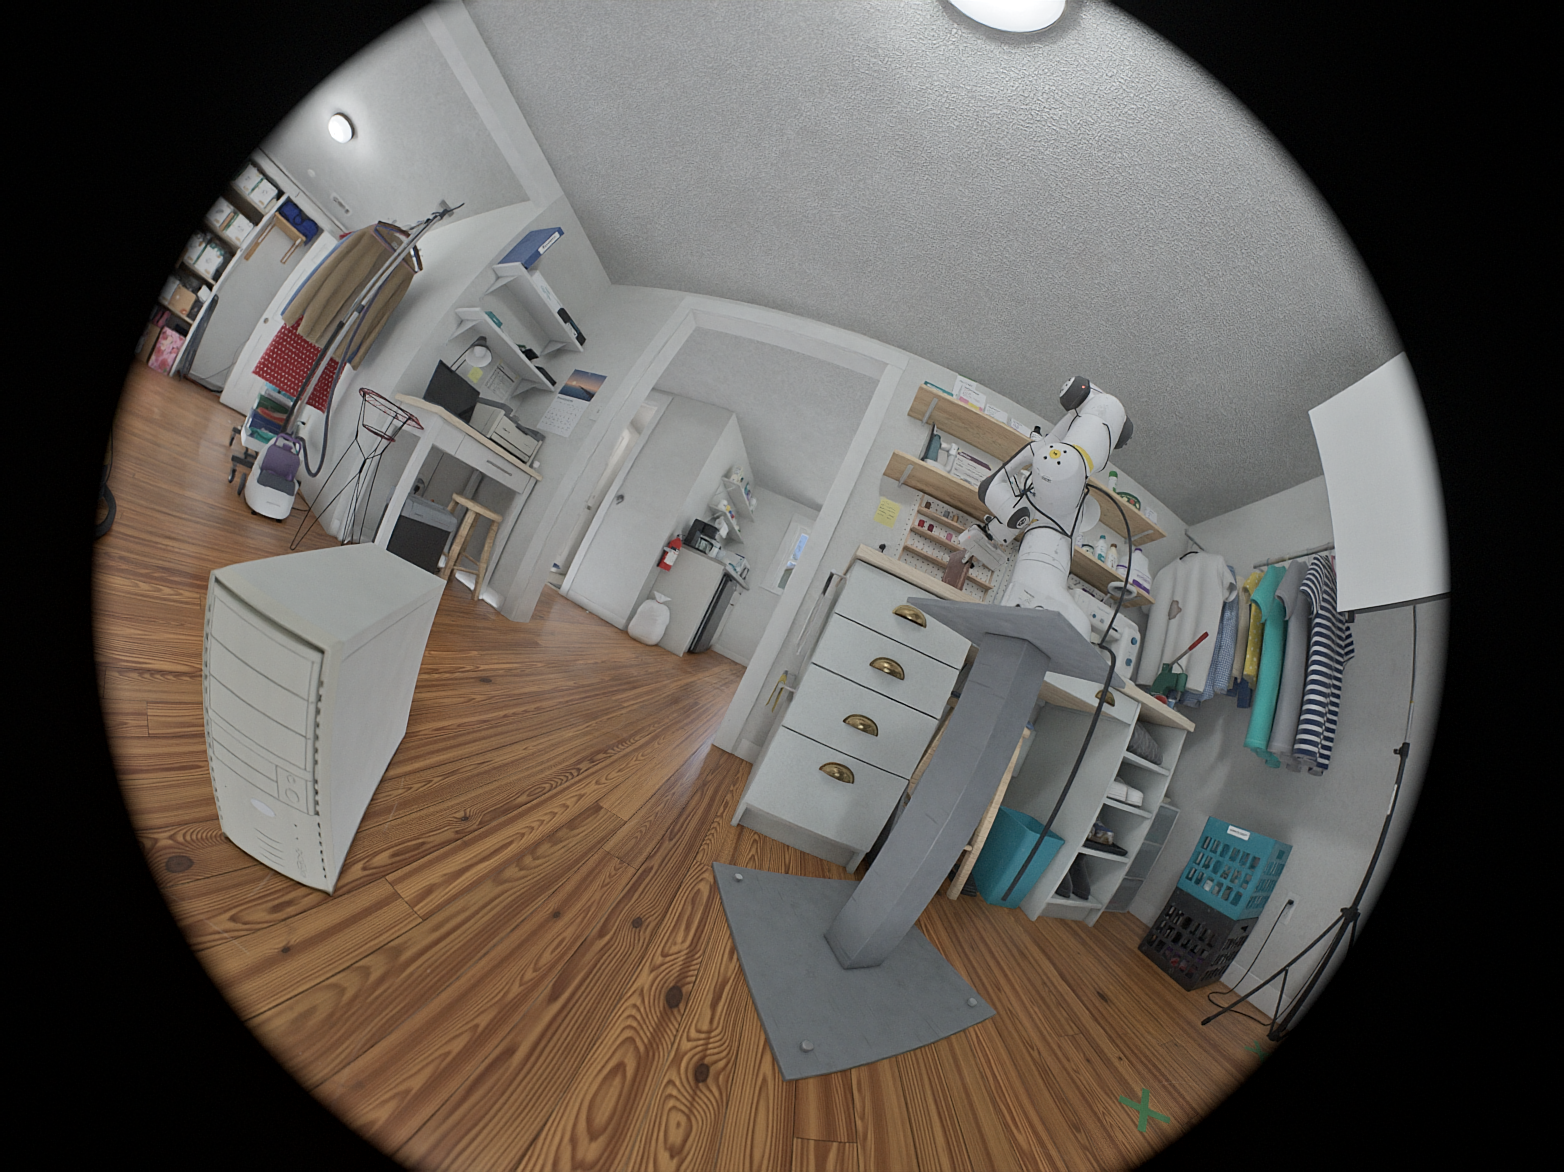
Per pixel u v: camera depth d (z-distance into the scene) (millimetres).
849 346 1725
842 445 3012
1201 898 459
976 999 430
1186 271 472
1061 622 411
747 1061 261
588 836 628
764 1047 292
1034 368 1363
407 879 280
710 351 2452
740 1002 372
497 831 493
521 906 376
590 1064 184
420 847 346
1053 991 439
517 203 1242
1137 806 838
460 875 355
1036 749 1313
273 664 147
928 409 1545
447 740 625
